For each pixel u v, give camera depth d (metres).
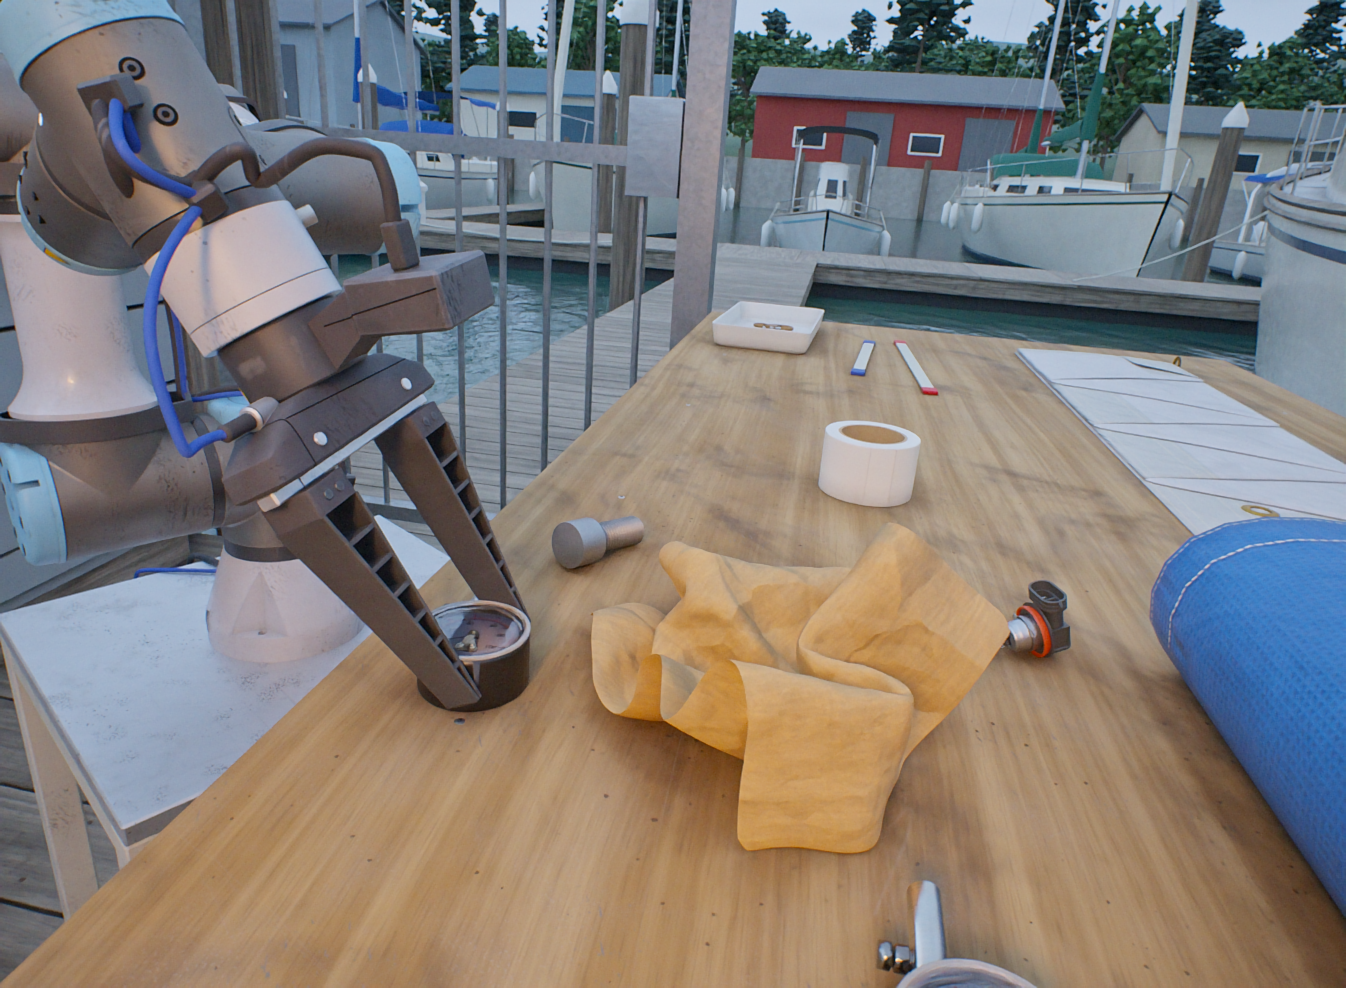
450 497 0.415
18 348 1.586
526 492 0.664
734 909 0.300
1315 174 8.745
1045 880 0.322
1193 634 0.406
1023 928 0.300
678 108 1.764
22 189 0.387
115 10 0.306
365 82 1.913
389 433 0.408
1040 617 0.466
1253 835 0.352
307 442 0.336
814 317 1.478
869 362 1.238
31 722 0.739
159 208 0.319
